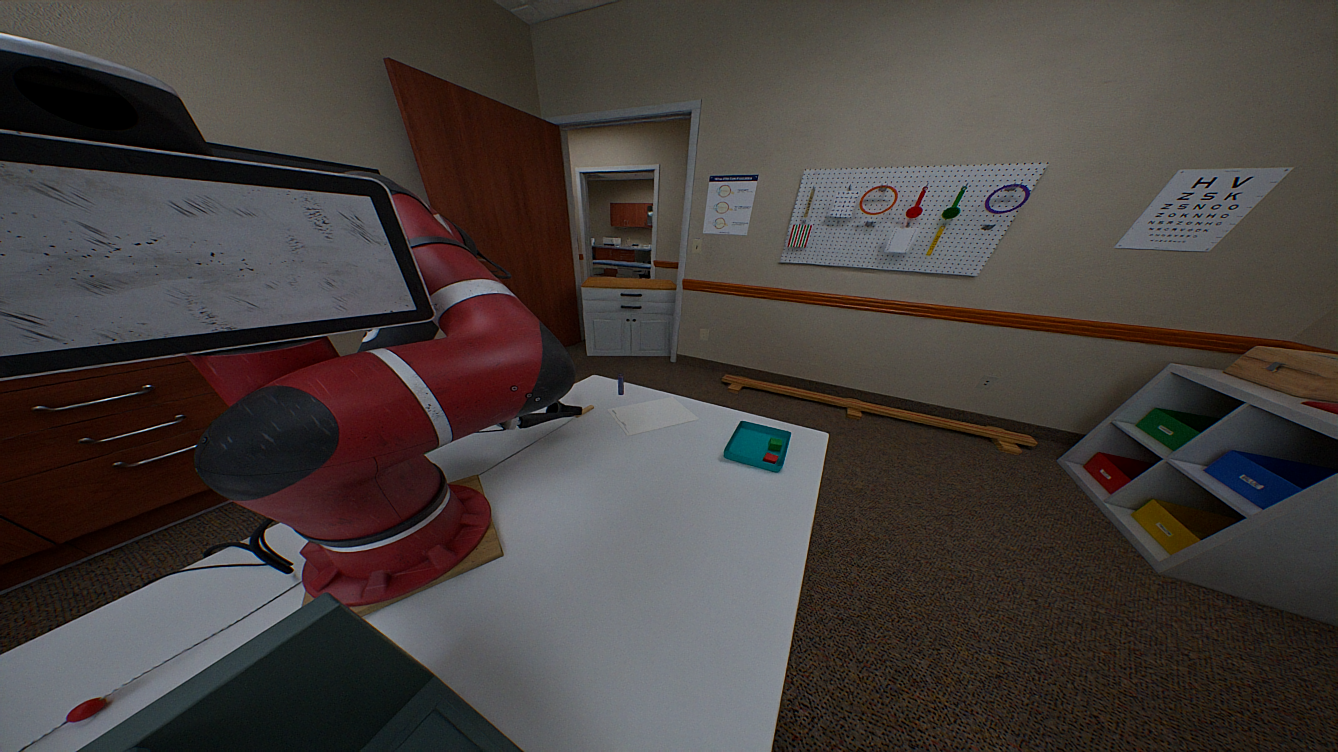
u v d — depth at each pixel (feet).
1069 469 5.452
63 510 3.004
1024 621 3.214
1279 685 2.823
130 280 0.690
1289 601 3.380
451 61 5.743
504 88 6.610
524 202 7.297
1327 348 4.180
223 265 0.774
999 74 4.454
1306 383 3.523
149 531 3.610
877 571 3.634
